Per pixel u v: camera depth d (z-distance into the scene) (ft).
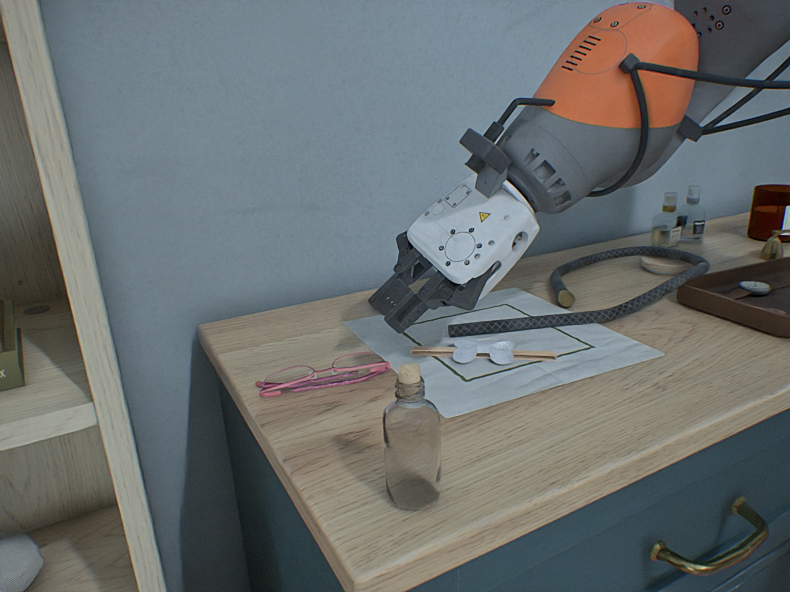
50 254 2.121
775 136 4.307
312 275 2.799
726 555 1.674
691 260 2.755
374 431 1.622
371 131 2.745
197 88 2.333
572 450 1.496
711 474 1.818
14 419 1.312
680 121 1.788
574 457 1.467
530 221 1.769
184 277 2.510
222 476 2.857
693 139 1.966
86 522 2.385
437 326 2.343
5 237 2.040
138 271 2.413
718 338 2.121
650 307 2.452
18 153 1.993
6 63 1.911
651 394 1.753
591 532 1.537
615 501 1.553
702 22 1.836
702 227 3.380
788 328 2.069
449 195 1.902
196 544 2.890
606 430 1.578
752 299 2.454
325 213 2.745
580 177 1.741
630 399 1.730
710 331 2.185
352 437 1.598
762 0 1.680
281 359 2.109
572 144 1.701
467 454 1.499
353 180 2.769
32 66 1.135
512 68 3.031
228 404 2.439
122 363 2.482
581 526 1.508
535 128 1.734
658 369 1.907
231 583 3.052
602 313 2.283
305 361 2.084
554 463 1.447
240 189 2.524
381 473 1.438
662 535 1.773
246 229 2.584
